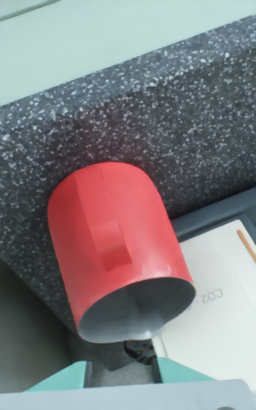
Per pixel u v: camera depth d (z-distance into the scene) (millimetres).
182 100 295
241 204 377
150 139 311
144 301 324
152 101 287
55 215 298
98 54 326
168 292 312
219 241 358
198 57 283
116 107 281
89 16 370
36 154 286
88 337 279
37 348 503
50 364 526
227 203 381
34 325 524
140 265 250
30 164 291
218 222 376
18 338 458
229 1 341
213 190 380
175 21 337
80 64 322
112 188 290
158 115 298
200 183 367
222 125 326
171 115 301
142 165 328
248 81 303
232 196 386
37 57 341
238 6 333
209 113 312
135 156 318
